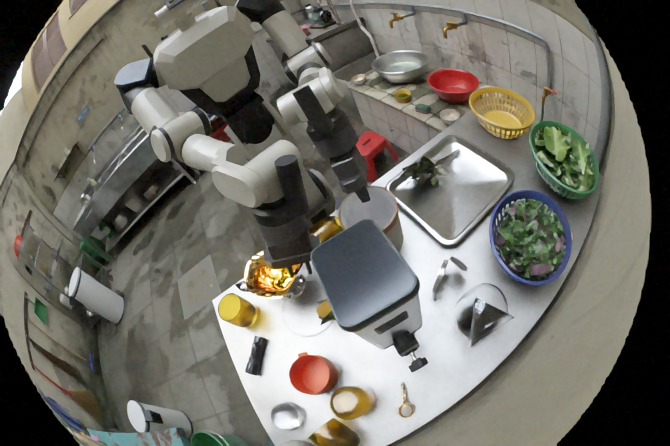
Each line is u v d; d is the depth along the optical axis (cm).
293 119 50.1
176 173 271.4
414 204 67.8
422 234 62.1
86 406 92.6
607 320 6.7
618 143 21.8
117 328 198.0
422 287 54.8
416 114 139.7
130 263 249.8
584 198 42.9
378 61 175.5
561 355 14.2
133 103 49.2
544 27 53.5
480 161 66.3
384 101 158.3
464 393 36.7
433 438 26.7
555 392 8.4
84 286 166.1
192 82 56.0
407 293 21.1
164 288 201.0
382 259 24.7
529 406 11.3
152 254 237.9
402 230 65.0
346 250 27.6
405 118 153.0
